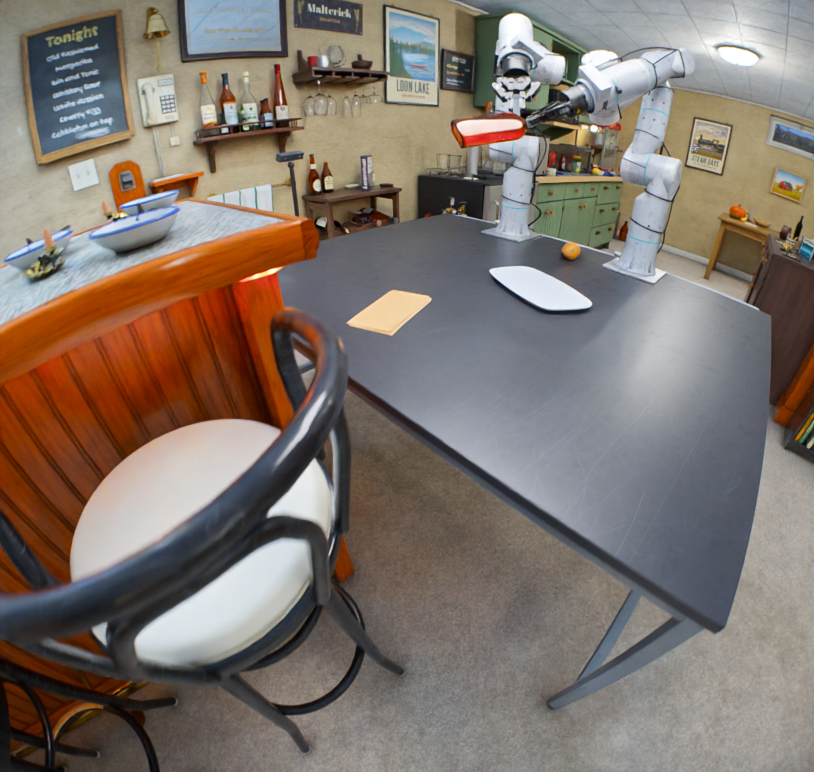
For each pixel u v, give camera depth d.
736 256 3.824
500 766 0.694
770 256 1.555
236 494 0.194
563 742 0.729
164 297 0.380
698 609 0.345
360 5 1.510
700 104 3.225
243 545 0.207
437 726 0.782
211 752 0.665
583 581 1.106
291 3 1.287
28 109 0.764
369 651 0.710
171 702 0.725
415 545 1.226
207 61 1.216
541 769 0.679
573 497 0.485
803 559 1.048
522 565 1.163
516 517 1.315
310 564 0.322
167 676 0.223
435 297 1.000
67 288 0.333
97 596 0.137
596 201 3.401
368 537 1.246
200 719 0.730
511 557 1.188
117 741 0.613
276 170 1.763
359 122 1.947
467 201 2.263
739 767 0.562
